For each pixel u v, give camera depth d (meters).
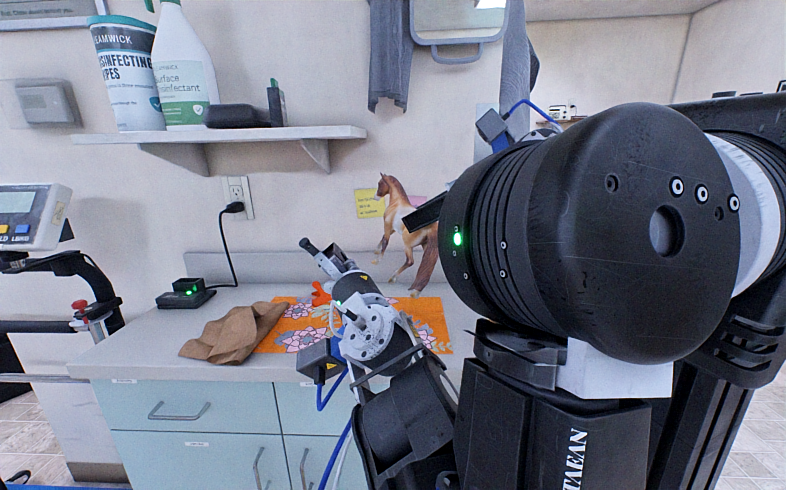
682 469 0.227
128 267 0.883
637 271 0.106
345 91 0.712
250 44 0.692
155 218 0.832
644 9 2.954
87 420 1.077
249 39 0.689
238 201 0.795
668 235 0.126
